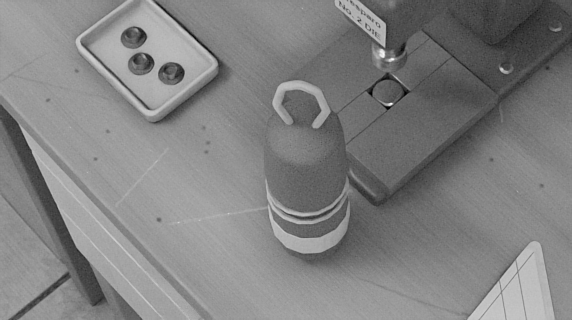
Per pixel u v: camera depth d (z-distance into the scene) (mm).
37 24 1101
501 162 1013
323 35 1079
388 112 1006
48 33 1095
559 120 1028
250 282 976
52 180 1236
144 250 1004
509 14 1008
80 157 1035
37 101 1063
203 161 1028
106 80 1069
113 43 1082
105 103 1058
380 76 1022
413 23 887
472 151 1019
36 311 1898
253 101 1052
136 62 1068
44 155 1175
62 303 1902
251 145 1032
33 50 1088
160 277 1106
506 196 998
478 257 975
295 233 926
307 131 835
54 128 1050
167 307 1186
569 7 1080
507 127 1028
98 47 1081
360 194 1006
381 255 980
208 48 1079
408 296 963
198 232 998
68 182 1165
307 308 963
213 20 1092
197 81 1046
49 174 1227
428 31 1056
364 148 991
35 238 1956
